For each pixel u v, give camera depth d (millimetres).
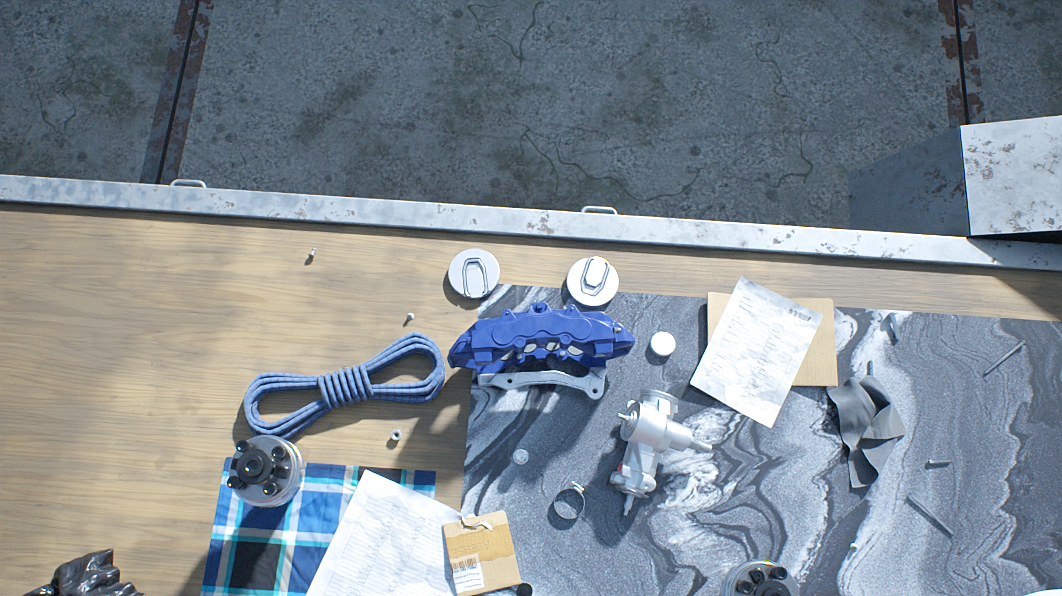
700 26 2138
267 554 1254
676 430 1237
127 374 1338
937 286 1379
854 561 1249
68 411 1321
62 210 1424
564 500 1277
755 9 2153
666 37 2129
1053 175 1370
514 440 1305
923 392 1326
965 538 1259
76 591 1181
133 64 2109
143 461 1297
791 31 2133
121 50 2121
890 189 1549
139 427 1313
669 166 2020
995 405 1319
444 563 1250
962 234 1400
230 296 1377
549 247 1402
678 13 2150
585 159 2026
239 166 2023
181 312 1369
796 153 2030
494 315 1366
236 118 2062
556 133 2048
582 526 1265
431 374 1310
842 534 1261
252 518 1270
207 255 1399
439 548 1256
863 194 1602
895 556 1251
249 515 1271
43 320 1366
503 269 1390
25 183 1426
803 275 1386
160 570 1249
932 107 2067
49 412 1320
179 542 1261
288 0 2165
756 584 1092
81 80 2096
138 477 1290
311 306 1372
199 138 2046
